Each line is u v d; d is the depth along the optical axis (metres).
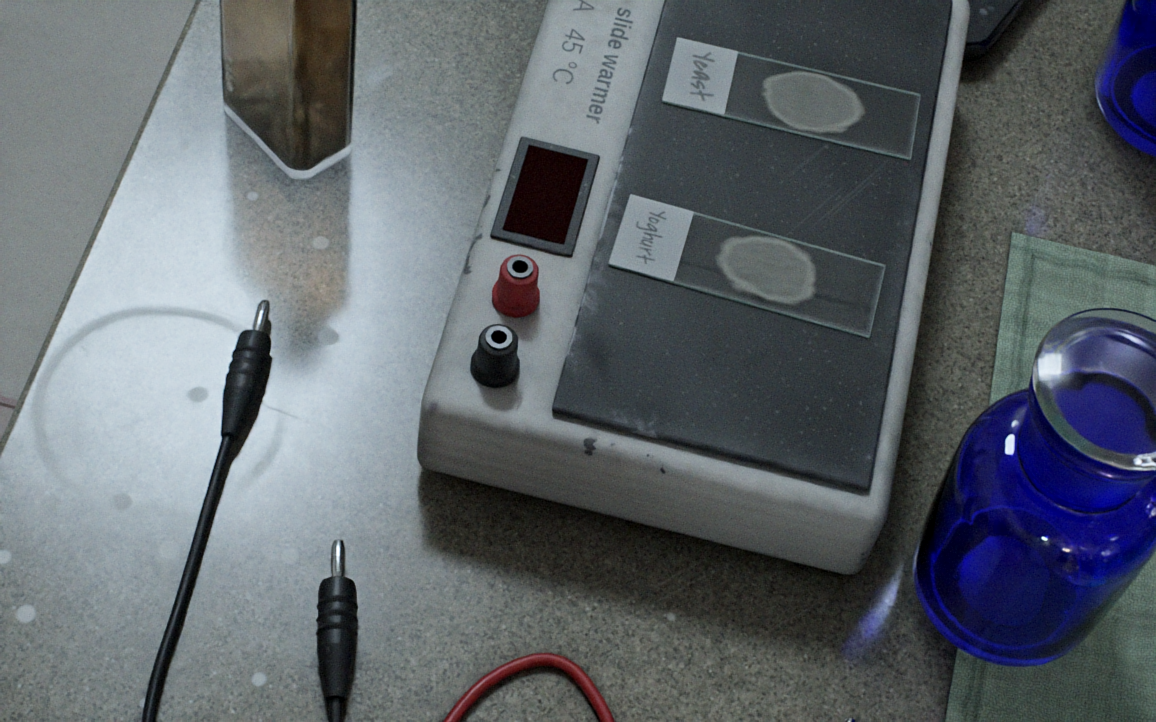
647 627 0.591
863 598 0.604
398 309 0.639
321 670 0.567
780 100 0.643
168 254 0.640
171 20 1.791
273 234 0.648
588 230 0.612
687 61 0.646
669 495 0.584
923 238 0.625
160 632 0.574
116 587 0.580
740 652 0.591
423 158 0.670
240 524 0.594
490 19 0.704
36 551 0.583
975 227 0.680
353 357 0.628
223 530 0.593
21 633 0.569
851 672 0.591
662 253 0.606
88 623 0.573
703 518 0.590
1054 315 0.664
